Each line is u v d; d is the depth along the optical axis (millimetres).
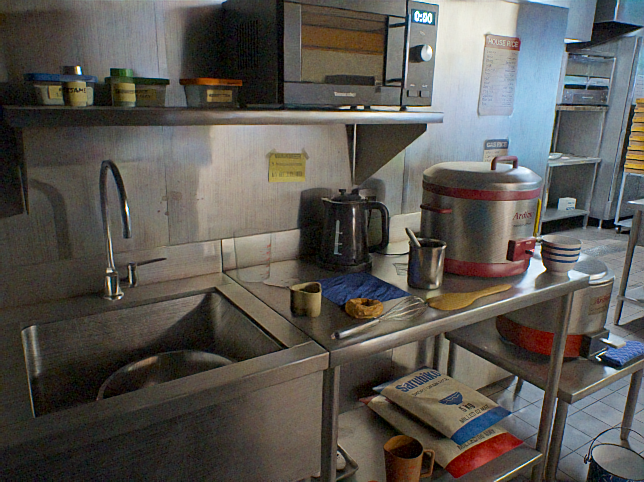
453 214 1477
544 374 1813
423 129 1416
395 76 1273
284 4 1069
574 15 4338
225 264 1520
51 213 1248
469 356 2342
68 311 1217
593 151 5652
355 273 1523
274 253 1605
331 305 1286
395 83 1279
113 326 1273
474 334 2115
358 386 1989
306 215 1660
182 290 1364
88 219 1298
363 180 1679
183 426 911
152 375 1263
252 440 1005
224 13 1322
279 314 1230
